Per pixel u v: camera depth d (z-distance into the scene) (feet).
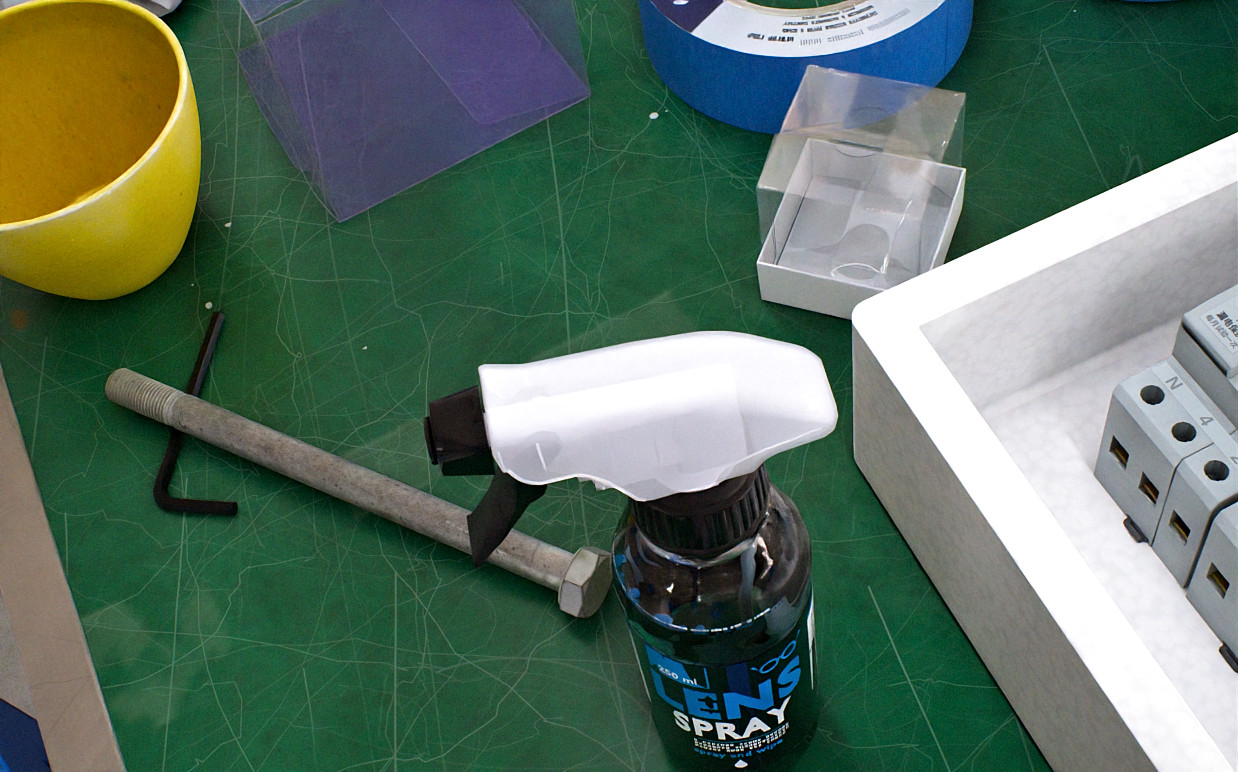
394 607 1.566
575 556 1.500
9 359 1.801
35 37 1.801
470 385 1.700
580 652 1.515
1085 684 1.212
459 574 1.577
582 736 1.468
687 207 1.796
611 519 1.589
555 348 1.713
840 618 1.500
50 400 1.761
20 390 1.774
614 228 1.793
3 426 1.744
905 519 1.495
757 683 1.230
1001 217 1.733
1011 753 1.409
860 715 1.446
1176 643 1.397
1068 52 1.851
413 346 1.738
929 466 1.353
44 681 1.565
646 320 1.718
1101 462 1.466
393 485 1.585
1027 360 1.509
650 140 1.859
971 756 1.412
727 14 1.777
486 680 1.511
